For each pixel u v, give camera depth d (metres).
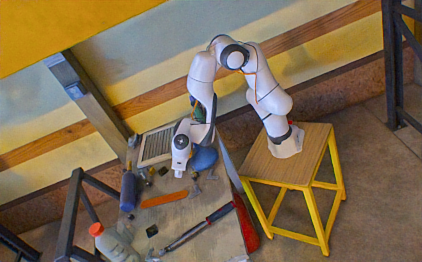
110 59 2.192
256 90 1.388
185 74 2.323
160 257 1.284
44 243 2.870
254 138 2.751
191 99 1.845
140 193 1.627
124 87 2.327
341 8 2.168
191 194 1.475
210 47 1.312
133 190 1.593
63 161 2.656
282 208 2.178
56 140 2.522
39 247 2.855
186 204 1.446
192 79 1.287
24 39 0.665
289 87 2.490
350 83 2.536
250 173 1.631
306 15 2.172
